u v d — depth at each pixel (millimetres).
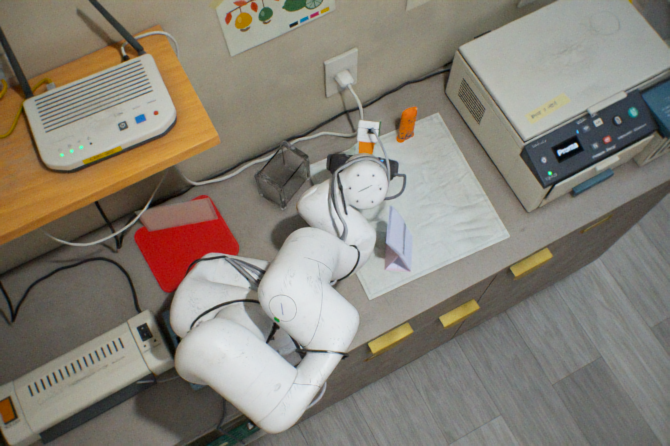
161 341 1325
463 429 2075
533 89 1384
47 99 967
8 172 961
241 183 1525
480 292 1583
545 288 2234
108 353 1318
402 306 1417
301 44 1282
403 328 1427
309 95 1452
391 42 1432
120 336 1330
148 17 1033
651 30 1433
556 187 1373
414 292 1428
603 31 1434
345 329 867
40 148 938
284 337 1306
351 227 1094
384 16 1338
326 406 1995
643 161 1500
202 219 1476
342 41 1340
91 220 1452
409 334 1427
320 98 1485
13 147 976
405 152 1548
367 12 1298
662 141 1413
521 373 2135
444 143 1555
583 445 2054
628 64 1403
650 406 2093
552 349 2161
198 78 1218
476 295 1592
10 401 1286
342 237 1034
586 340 2170
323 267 911
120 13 999
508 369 2140
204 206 1418
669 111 1394
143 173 968
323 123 1572
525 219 1485
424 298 1423
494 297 1769
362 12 1290
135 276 1449
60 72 1021
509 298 1936
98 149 936
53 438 1300
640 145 1419
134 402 1352
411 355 1951
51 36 972
